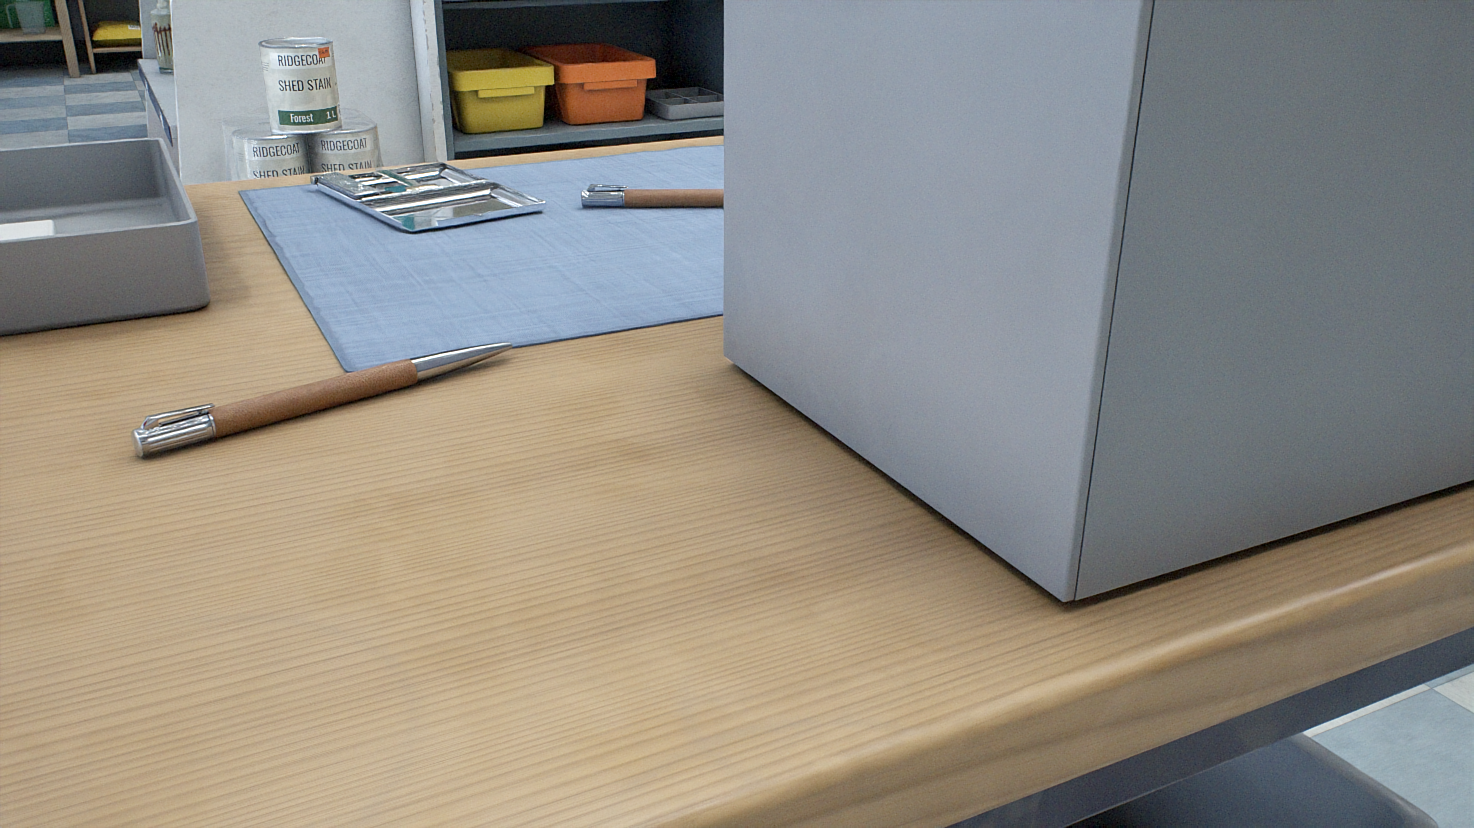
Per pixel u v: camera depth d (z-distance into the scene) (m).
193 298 0.540
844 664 0.306
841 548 0.359
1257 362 0.325
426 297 0.561
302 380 0.472
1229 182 0.297
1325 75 0.299
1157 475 0.323
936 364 0.358
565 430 0.432
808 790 0.270
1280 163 0.303
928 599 0.334
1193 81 0.280
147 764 0.271
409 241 0.643
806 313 0.421
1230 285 0.310
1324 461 0.354
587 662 0.306
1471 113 0.329
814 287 0.413
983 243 0.328
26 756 0.273
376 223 0.676
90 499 0.383
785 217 0.423
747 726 0.284
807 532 0.367
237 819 0.255
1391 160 0.321
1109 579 0.330
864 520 0.374
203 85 2.107
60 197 0.679
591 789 0.264
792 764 0.272
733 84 0.440
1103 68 0.279
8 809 0.257
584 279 0.587
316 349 0.503
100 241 0.515
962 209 0.334
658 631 0.319
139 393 0.460
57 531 0.364
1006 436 0.334
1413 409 0.365
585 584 0.340
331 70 1.938
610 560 0.352
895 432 0.384
